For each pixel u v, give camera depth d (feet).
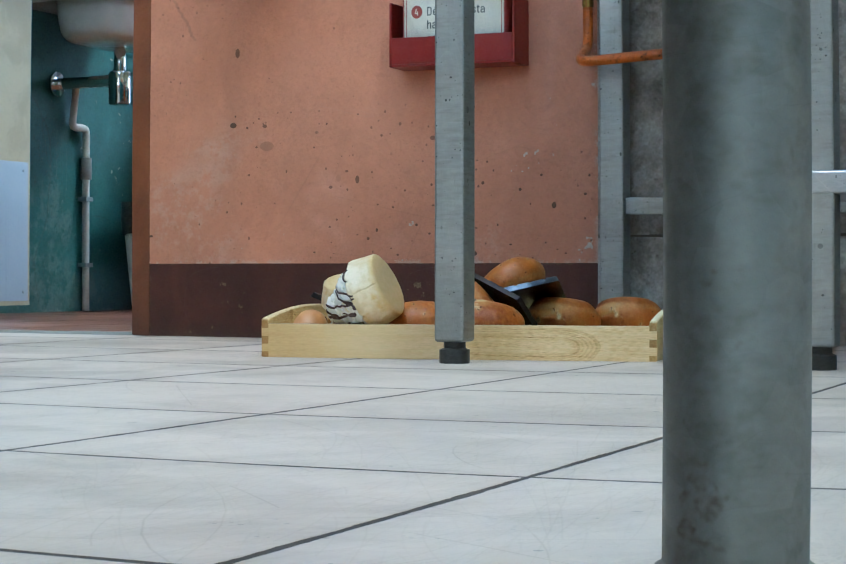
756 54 1.494
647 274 9.217
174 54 10.287
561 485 3.055
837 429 4.113
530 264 8.217
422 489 3.001
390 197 9.767
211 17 10.195
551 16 9.417
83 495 2.889
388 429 4.160
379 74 9.794
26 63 14.265
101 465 3.346
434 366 6.982
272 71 10.044
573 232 9.370
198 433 4.036
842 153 8.833
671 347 1.535
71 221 16.831
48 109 16.487
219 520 2.611
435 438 3.933
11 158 14.083
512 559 2.260
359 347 7.643
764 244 1.494
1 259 13.953
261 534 2.473
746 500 1.493
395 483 3.087
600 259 9.079
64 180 16.726
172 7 10.294
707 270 1.503
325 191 9.916
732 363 1.495
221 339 9.778
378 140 9.795
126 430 4.100
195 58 10.234
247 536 2.454
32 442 3.787
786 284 1.501
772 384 1.496
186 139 10.254
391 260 9.764
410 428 4.187
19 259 14.181
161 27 10.321
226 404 4.936
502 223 9.520
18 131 14.170
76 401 5.014
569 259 9.378
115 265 17.507
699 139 1.507
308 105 9.957
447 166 7.184
